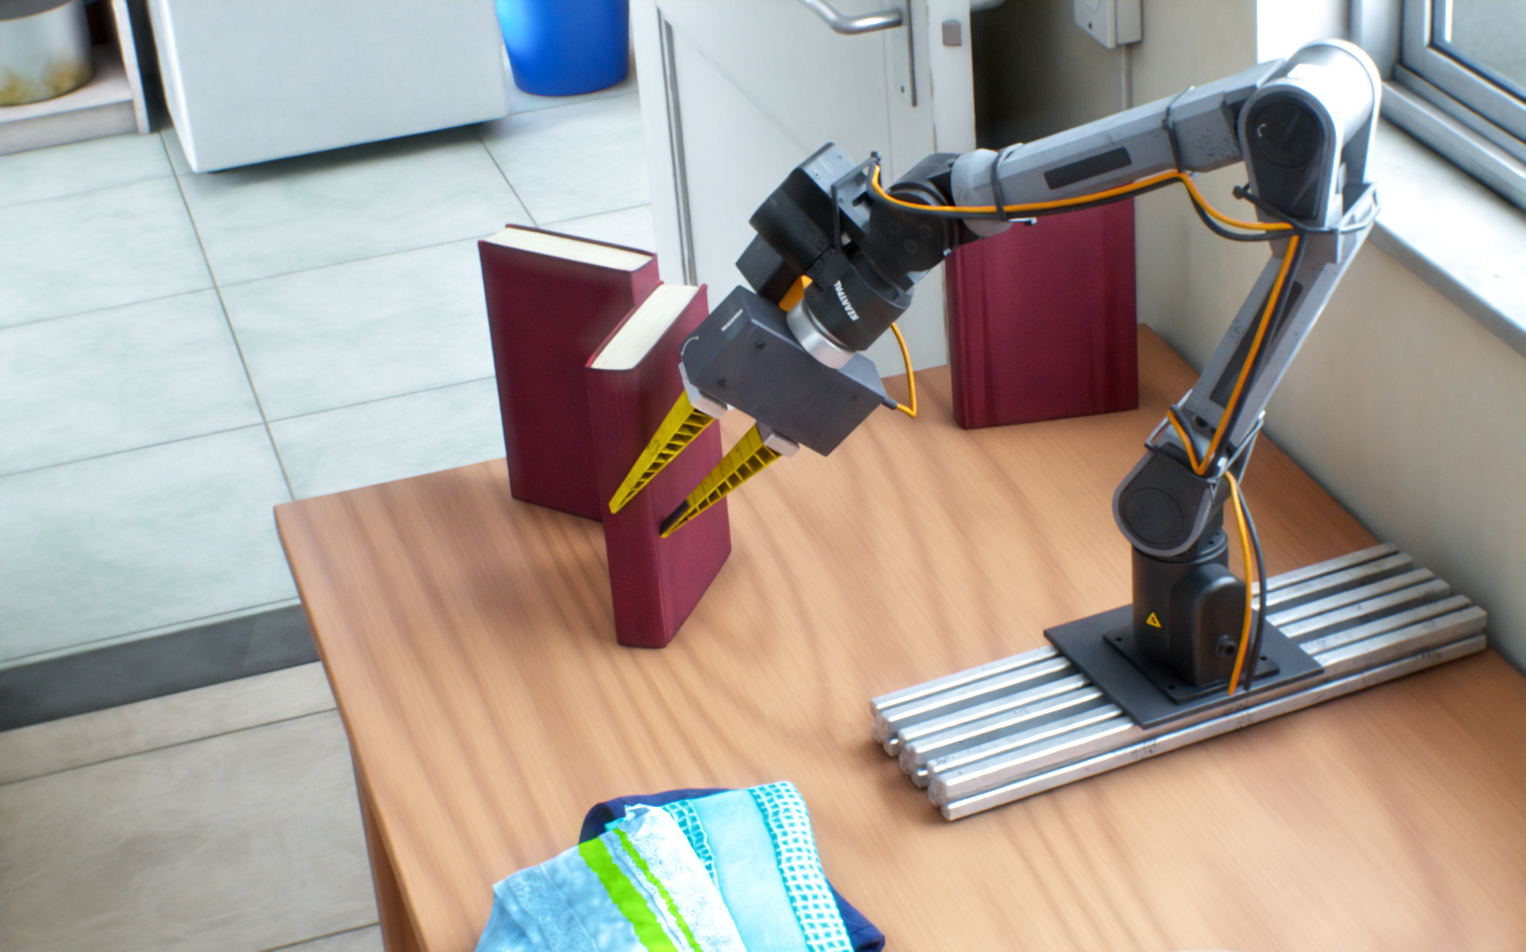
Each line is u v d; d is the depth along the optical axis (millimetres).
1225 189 2326
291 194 5012
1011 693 1967
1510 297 1904
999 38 2765
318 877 3208
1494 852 1808
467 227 4820
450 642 2133
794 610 2135
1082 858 1836
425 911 1841
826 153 1945
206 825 3316
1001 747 1894
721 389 1969
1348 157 1788
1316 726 1947
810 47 2749
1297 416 2280
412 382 4310
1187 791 1892
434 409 4223
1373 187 1785
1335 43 1762
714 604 2152
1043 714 1929
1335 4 2215
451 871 1877
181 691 3584
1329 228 1738
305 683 3574
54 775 3435
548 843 1896
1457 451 2030
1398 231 2011
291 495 4023
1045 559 2172
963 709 1956
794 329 1965
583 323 2194
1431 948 1729
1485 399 1976
